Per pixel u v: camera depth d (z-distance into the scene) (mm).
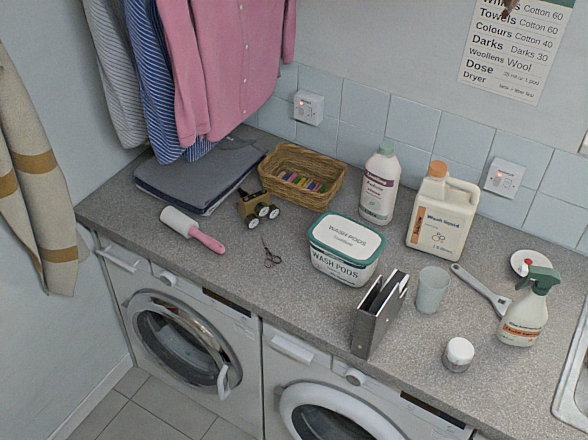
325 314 1471
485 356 1395
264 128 1993
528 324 1350
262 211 1654
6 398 1810
